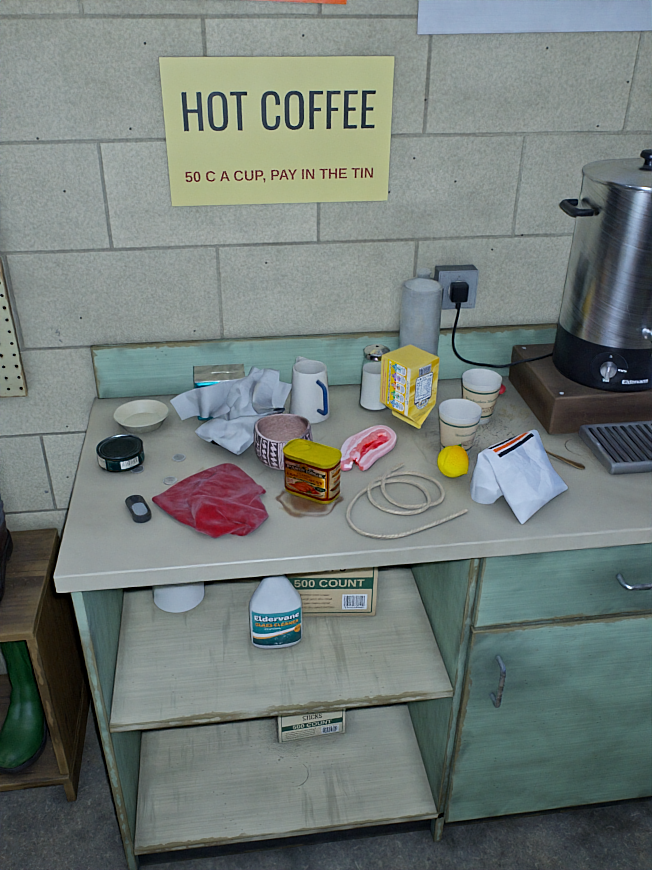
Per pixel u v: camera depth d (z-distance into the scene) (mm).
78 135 1441
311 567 1275
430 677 1571
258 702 1515
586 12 1449
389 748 1887
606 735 1652
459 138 1538
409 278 1672
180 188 1511
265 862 1756
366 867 1749
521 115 1532
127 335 1650
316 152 1512
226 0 1364
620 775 1733
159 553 1265
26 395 1662
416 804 1763
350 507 1364
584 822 1845
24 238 1521
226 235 1572
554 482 1384
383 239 1621
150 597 1758
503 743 1617
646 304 1466
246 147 1489
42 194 1485
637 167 1426
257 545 1284
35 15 1336
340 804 1761
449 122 1520
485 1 1417
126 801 1615
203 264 1596
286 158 1510
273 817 1732
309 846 1789
